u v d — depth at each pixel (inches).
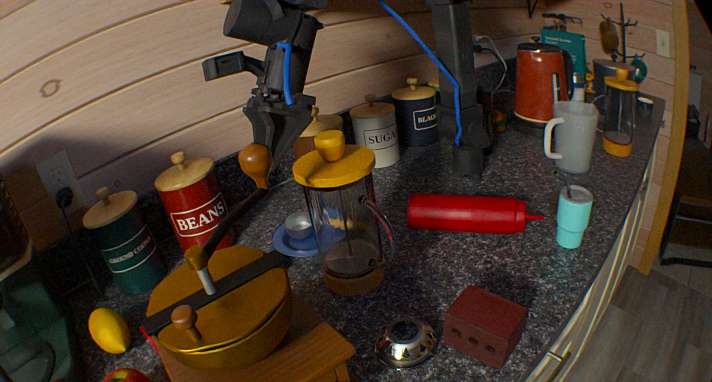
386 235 22.84
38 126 18.54
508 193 24.44
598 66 34.69
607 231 18.61
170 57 23.23
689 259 50.97
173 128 25.27
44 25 16.20
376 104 30.61
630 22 39.52
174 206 21.60
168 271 23.14
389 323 15.45
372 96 29.33
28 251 15.63
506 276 17.78
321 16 29.26
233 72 15.75
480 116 24.66
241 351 8.83
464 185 26.39
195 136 26.55
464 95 23.43
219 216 23.24
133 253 20.26
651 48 38.34
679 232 52.33
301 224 24.71
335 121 27.23
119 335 16.12
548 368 22.15
